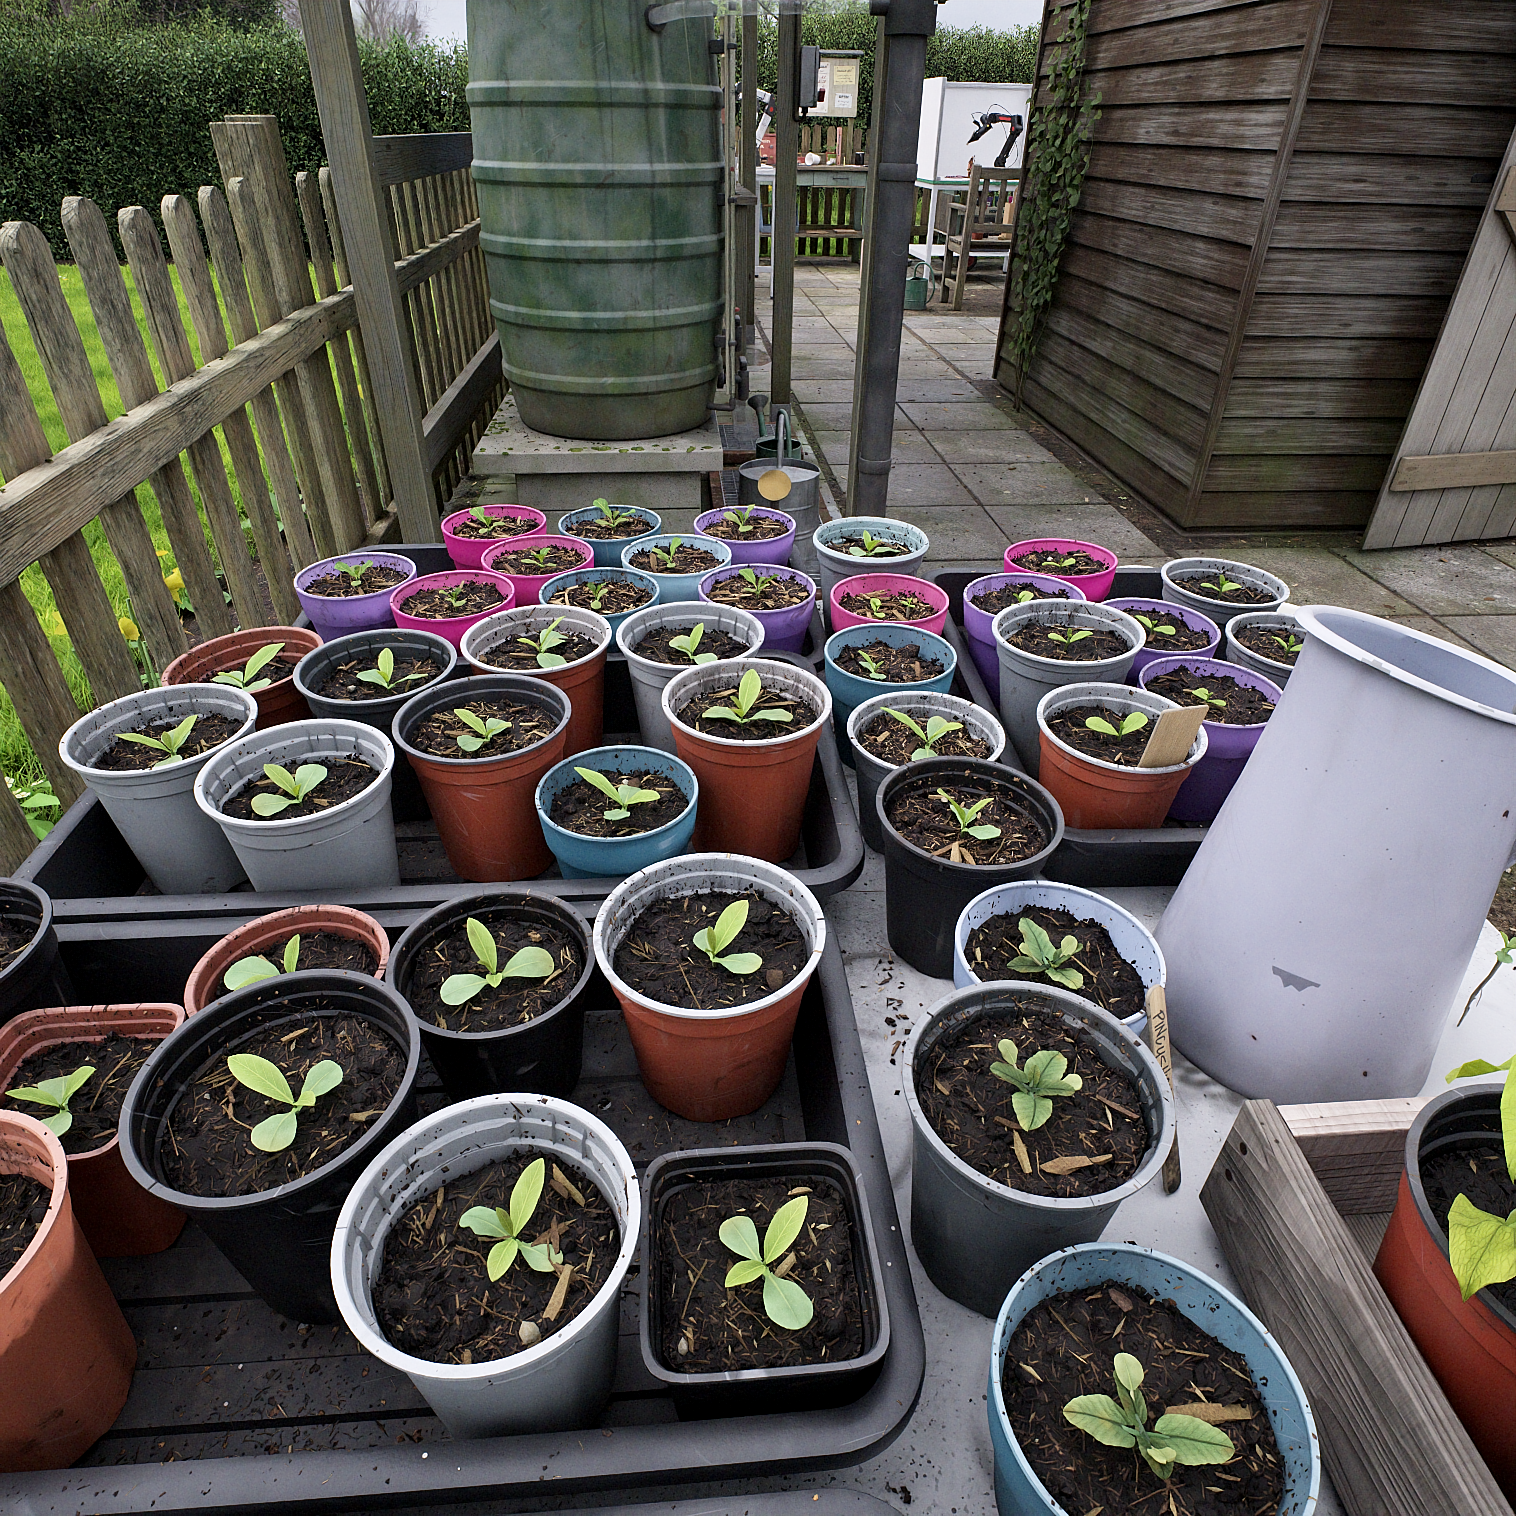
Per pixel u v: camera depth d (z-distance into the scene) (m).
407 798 0.553
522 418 2.372
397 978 0.375
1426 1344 0.265
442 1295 0.269
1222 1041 0.414
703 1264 0.287
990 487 3.456
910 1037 0.323
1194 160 2.932
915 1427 0.308
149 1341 0.324
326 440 2.059
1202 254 2.910
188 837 0.480
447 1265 0.277
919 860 0.427
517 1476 0.249
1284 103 2.495
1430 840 0.346
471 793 0.475
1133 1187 0.278
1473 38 2.376
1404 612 2.611
